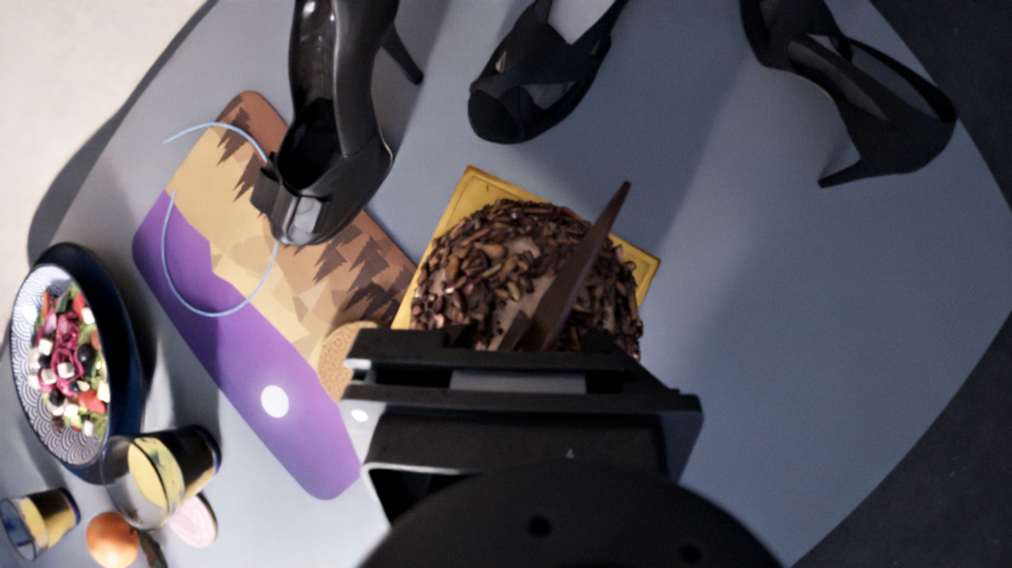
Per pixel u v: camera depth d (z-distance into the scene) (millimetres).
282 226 321
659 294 364
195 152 405
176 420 423
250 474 414
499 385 139
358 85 270
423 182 382
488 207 281
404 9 378
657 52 355
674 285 362
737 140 351
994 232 316
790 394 353
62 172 436
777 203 349
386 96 383
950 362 330
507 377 142
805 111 341
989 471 960
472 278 210
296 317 397
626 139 362
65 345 380
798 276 349
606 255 215
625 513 54
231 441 415
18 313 394
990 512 958
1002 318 318
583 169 367
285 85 394
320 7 255
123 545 396
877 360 342
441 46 375
